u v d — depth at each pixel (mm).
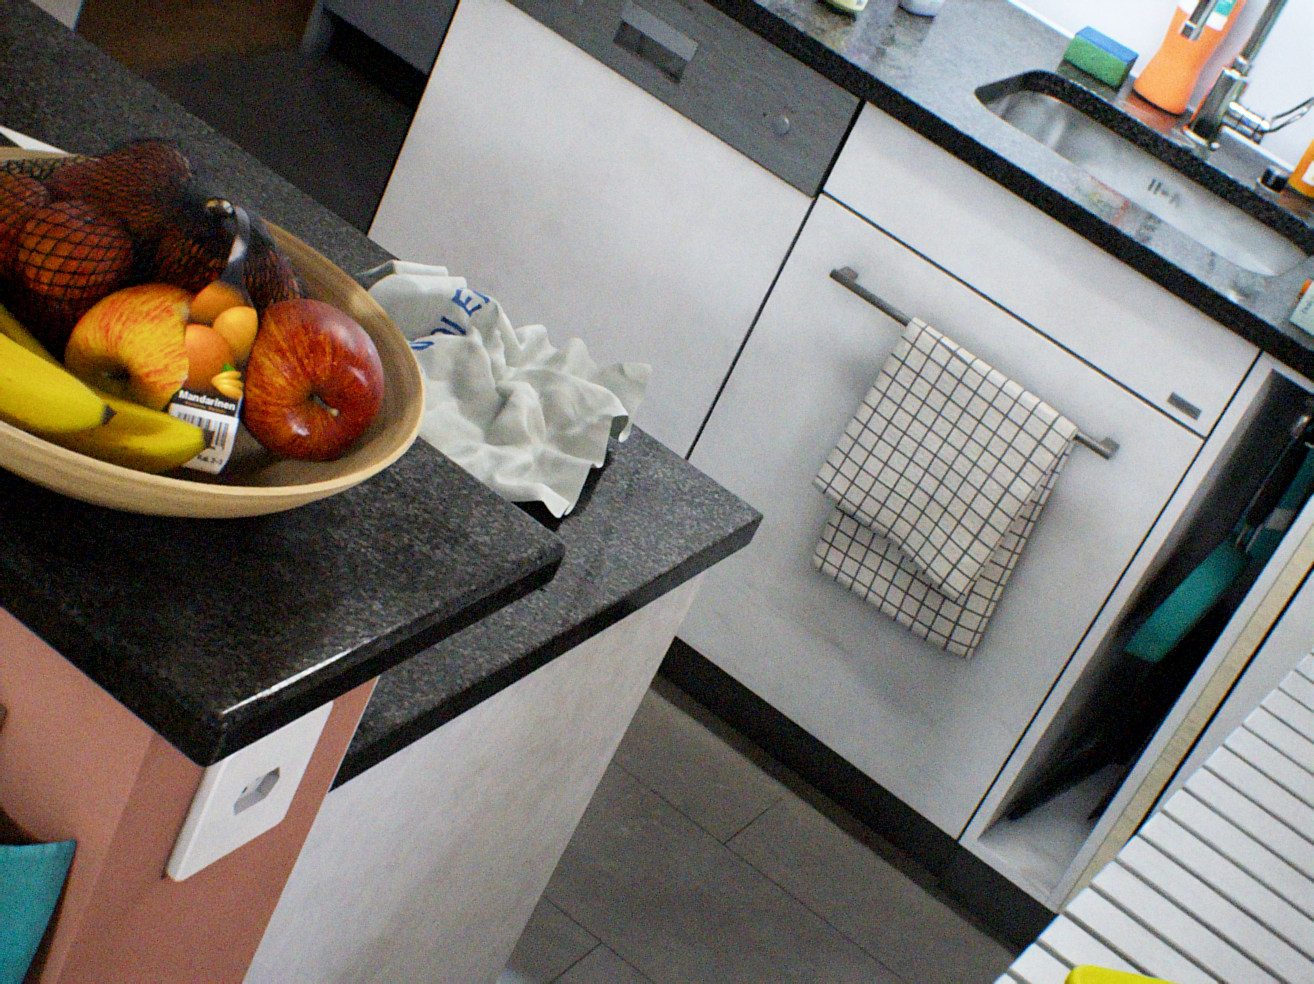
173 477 1179
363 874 1604
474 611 1233
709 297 3034
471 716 1595
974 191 2822
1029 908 3093
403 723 1452
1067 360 2821
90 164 1194
